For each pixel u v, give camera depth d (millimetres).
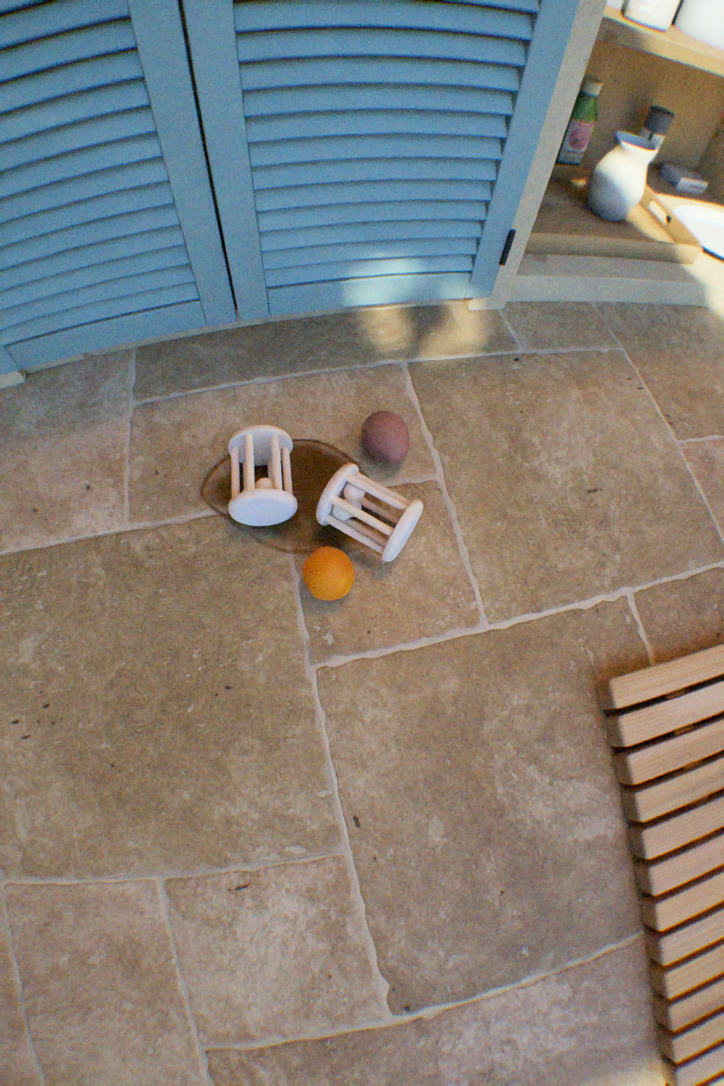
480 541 584
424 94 401
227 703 492
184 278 561
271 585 549
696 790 435
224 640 520
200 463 611
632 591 567
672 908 381
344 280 628
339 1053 340
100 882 401
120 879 405
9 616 512
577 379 707
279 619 534
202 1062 326
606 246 746
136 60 309
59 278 507
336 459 622
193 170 428
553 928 402
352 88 388
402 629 536
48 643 503
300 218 523
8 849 401
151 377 669
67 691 483
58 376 667
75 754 455
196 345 698
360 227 557
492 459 634
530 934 400
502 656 528
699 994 335
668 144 941
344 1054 339
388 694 506
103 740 465
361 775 470
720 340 792
